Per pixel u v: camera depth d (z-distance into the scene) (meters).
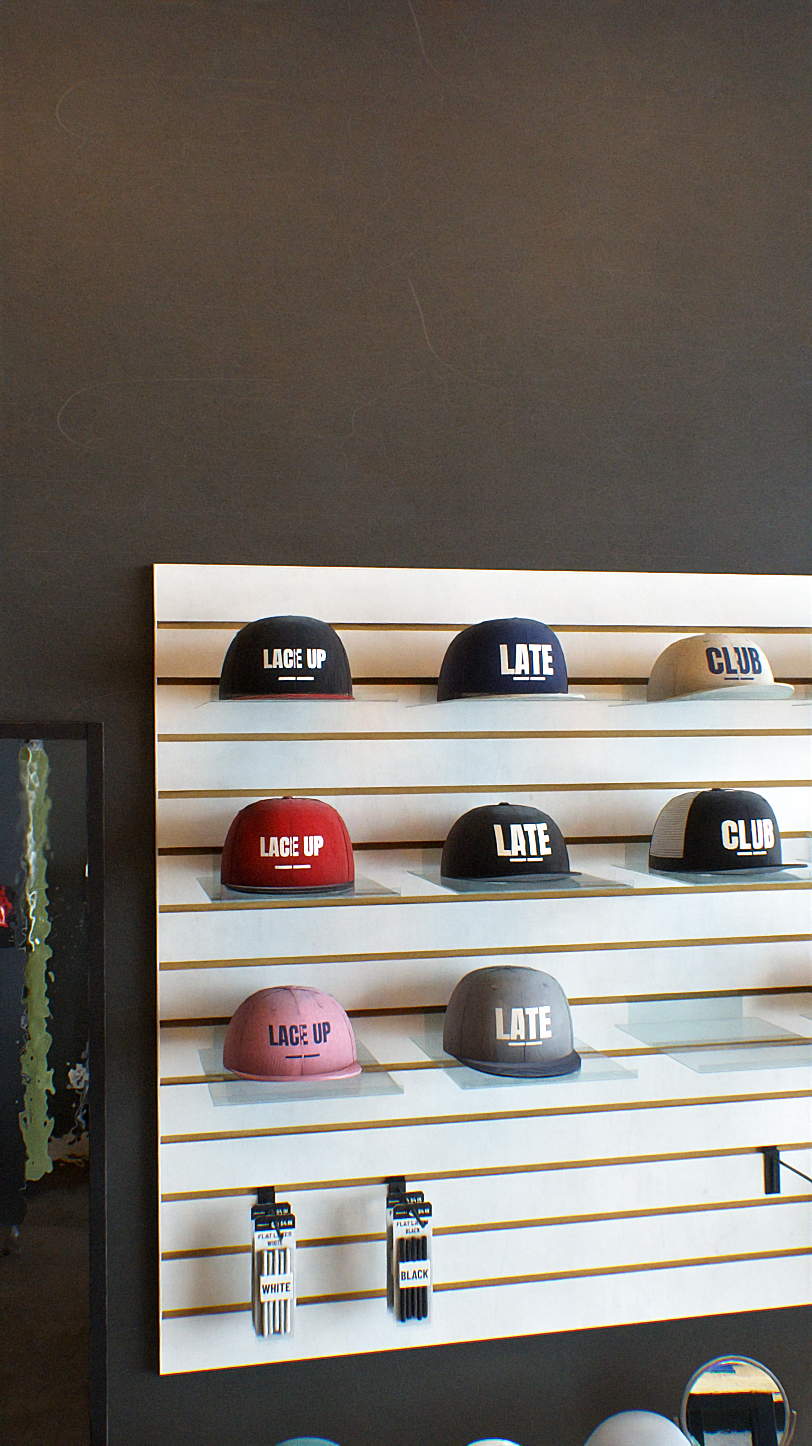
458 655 1.738
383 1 1.932
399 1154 1.846
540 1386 1.897
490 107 1.960
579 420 1.969
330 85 1.910
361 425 1.899
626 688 1.944
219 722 1.817
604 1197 1.906
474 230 1.947
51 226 1.818
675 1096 1.935
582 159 1.987
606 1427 1.727
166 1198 1.789
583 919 1.916
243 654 1.656
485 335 1.944
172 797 1.812
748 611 1.991
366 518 1.895
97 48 1.841
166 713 1.803
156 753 1.797
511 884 1.668
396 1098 1.848
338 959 1.851
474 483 1.931
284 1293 1.704
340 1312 1.820
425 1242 1.744
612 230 1.993
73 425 1.814
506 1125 1.880
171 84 1.861
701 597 1.975
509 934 1.892
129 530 1.824
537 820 1.722
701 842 1.764
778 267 2.049
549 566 1.950
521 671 1.695
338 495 1.888
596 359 1.979
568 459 1.963
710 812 1.766
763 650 1.993
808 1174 1.974
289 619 1.655
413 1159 1.850
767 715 1.990
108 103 1.841
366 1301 1.828
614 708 1.939
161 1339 1.768
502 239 1.955
